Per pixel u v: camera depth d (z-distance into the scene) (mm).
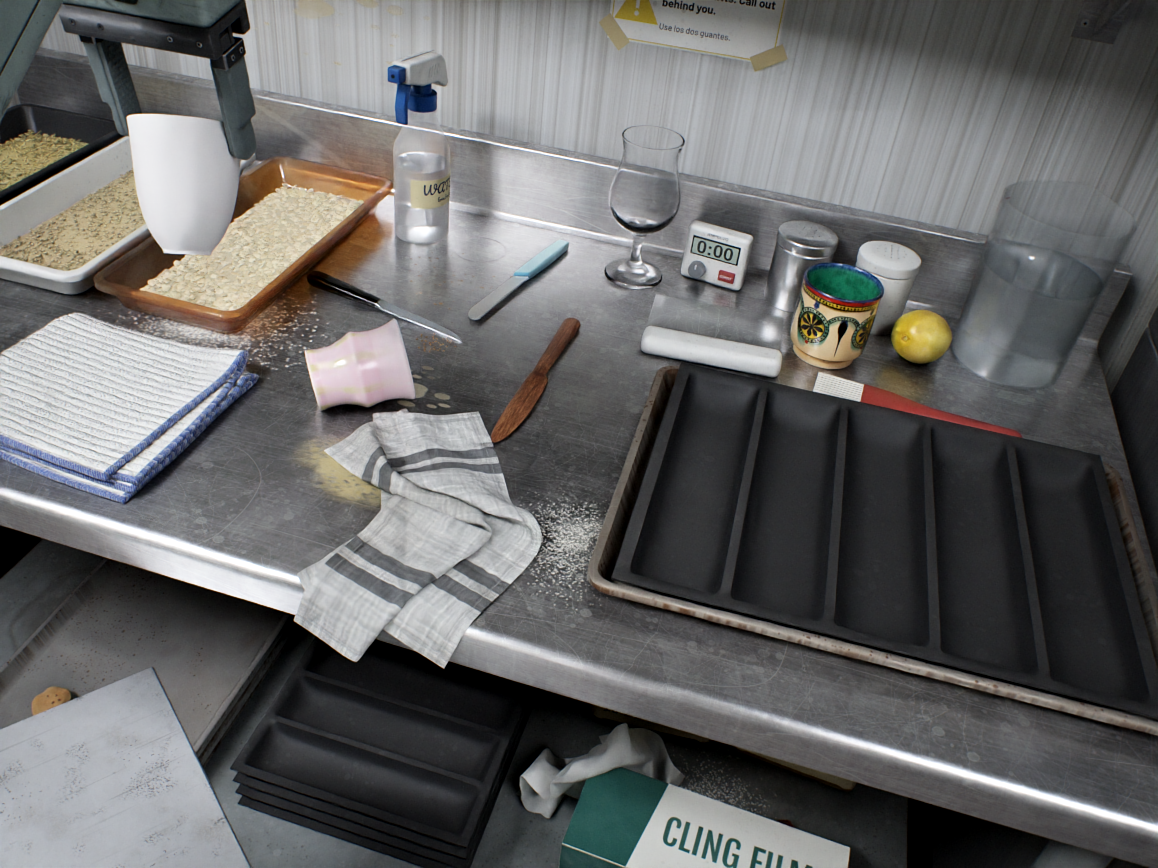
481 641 751
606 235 1277
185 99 1337
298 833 1302
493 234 1264
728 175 1227
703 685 729
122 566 1584
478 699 1392
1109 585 823
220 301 1056
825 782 1420
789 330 1141
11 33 481
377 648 1417
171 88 1332
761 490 897
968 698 741
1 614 1539
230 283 1089
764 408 958
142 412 889
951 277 1179
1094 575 843
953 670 728
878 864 1340
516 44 1207
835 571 789
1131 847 679
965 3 1043
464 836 1202
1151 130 1062
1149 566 875
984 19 1046
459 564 800
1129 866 865
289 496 849
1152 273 1148
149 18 614
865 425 974
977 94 1091
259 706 1451
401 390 927
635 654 746
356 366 904
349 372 907
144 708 867
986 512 902
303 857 1277
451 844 1241
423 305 1113
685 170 1239
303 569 784
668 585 761
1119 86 1046
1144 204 1107
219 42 620
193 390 917
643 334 1073
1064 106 1073
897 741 704
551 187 1259
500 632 752
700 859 1186
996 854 1194
